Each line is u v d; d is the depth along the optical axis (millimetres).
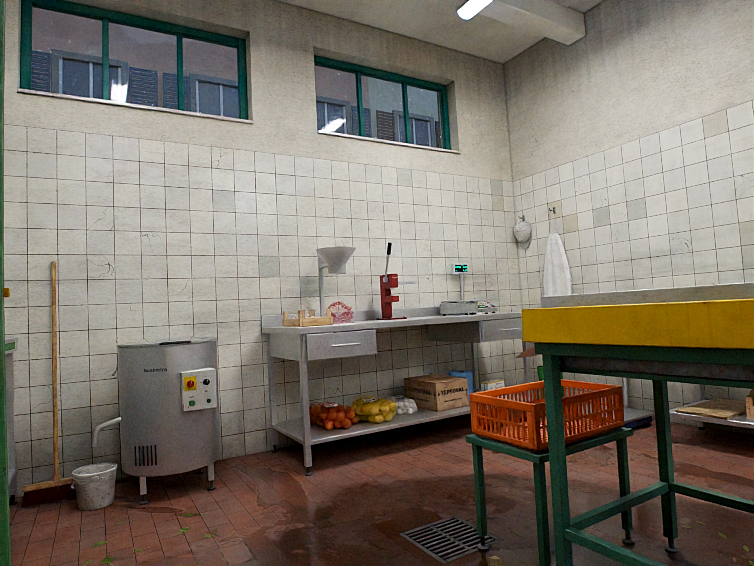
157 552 1924
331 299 3671
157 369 2481
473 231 4432
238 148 3409
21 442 2653
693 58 3273
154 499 2515
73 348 2815
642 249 3621
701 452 2753
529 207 4562
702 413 2784
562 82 4213
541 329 1407
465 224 4391
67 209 2854
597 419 1744
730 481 2298
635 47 3630
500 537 1903
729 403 2977
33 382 2704
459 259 4324
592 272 3996
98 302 2899
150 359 2480
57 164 2845
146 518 2270
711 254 3206
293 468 2926
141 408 2469
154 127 3140
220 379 3221
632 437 3148
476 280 4404
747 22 2984
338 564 1767
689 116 3309
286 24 3666
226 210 3328
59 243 2820
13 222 2714
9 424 2536
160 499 2511
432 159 4268
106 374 2890
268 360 3334
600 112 3903
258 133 3491
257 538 2012
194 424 2548
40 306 2749
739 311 966
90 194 2921
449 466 2804
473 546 1845
